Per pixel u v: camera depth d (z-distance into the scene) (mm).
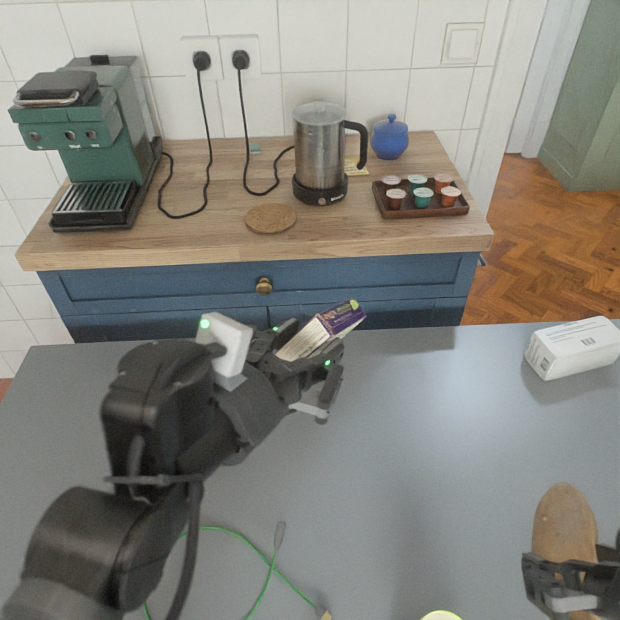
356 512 675
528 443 752
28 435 773
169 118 1140
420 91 1131
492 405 805
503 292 2084
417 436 763
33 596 222
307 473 719
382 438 761
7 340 1630
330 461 733
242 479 713
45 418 797
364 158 889
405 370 862
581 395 818
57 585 226
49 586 225
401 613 584
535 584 371
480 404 807
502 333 927
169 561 631
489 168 1272
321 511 677
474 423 779
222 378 341
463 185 994
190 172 1051
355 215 915
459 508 678
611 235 2390
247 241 856
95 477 719
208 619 582
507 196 2680
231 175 1039
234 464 369
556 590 344
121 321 1004
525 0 1004
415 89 1127
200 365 299
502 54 1068
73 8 975
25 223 1317
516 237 2387
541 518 469
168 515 278
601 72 2373
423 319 1054
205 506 684
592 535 449
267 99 1123
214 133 1172
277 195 974
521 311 1995
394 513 673
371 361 879
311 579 613
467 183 1302
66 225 869
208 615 585
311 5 996
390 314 1036
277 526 653
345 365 872
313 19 1014
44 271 900
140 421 263
